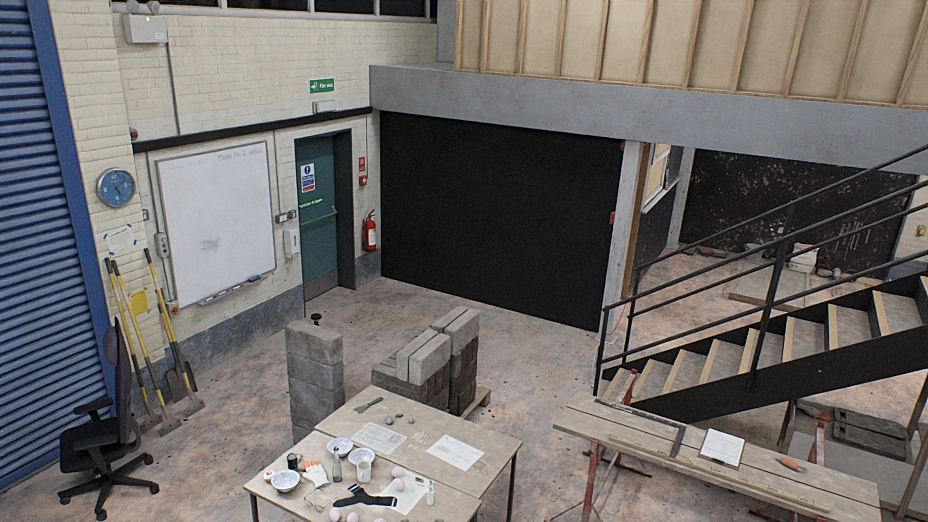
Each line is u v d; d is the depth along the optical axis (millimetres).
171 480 4515
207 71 5198
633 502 4489
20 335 4246
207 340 5831
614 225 6293
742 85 5404
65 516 4159
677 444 3766
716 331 7107
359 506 3328
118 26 4460
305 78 6223
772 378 4309
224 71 5348
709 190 9544
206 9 5176
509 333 6864
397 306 7398
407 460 3690
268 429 5113
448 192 7316
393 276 8137
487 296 7512
